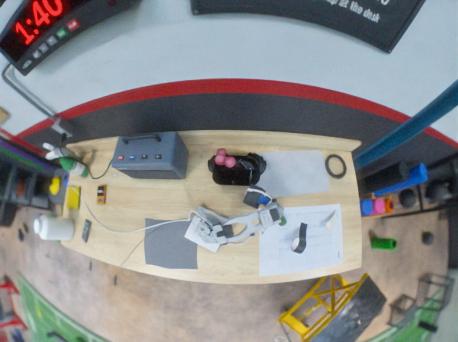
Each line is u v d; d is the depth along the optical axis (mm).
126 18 190
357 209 667
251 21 237
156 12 197
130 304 1242
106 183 714
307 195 692
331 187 701
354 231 636
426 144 543
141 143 562
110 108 479
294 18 209
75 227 638
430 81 208
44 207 1432
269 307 1273
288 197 691
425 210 843
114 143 713
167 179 718
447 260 1108
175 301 1289
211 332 1186
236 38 282
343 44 246
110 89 390
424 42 120
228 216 671
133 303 1250
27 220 1433
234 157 638
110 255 608
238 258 620
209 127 660
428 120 392
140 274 1360
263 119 597
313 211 671
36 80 220
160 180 717
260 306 1279
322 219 659
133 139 531
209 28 255
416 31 111
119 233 642
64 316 1014
